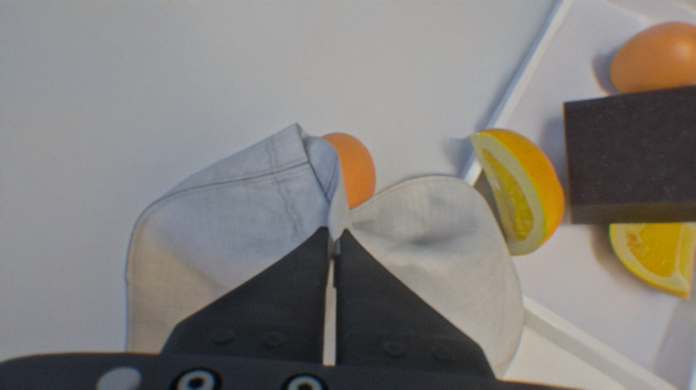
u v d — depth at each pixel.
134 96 0.261
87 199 0.238
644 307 0.250
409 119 0.278
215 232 0.179
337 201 0.156
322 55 0.287
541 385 0.079
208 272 0.189
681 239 0.230
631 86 0.276
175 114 0.261
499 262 0.206
